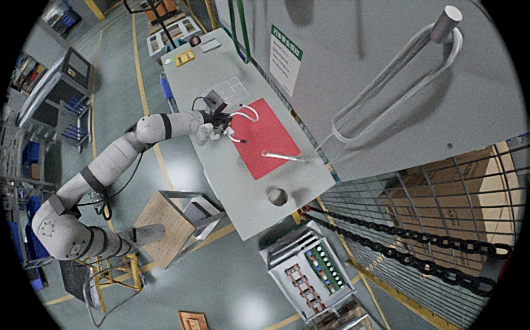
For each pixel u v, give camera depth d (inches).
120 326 40.59
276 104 28.59
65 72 48.64
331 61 12.68
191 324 44.90
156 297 47.85
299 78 19.22
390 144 11.41
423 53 5.44
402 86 7.92
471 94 3.97
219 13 29.38
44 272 40.56
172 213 30.36
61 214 6.08
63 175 59.71
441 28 2.13
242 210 24.37
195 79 30.17
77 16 113.49
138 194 58.75
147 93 70.76
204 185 60.10
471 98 4.05
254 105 28.35
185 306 47.69
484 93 3.27
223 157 26.31
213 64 31.08
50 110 53.18
